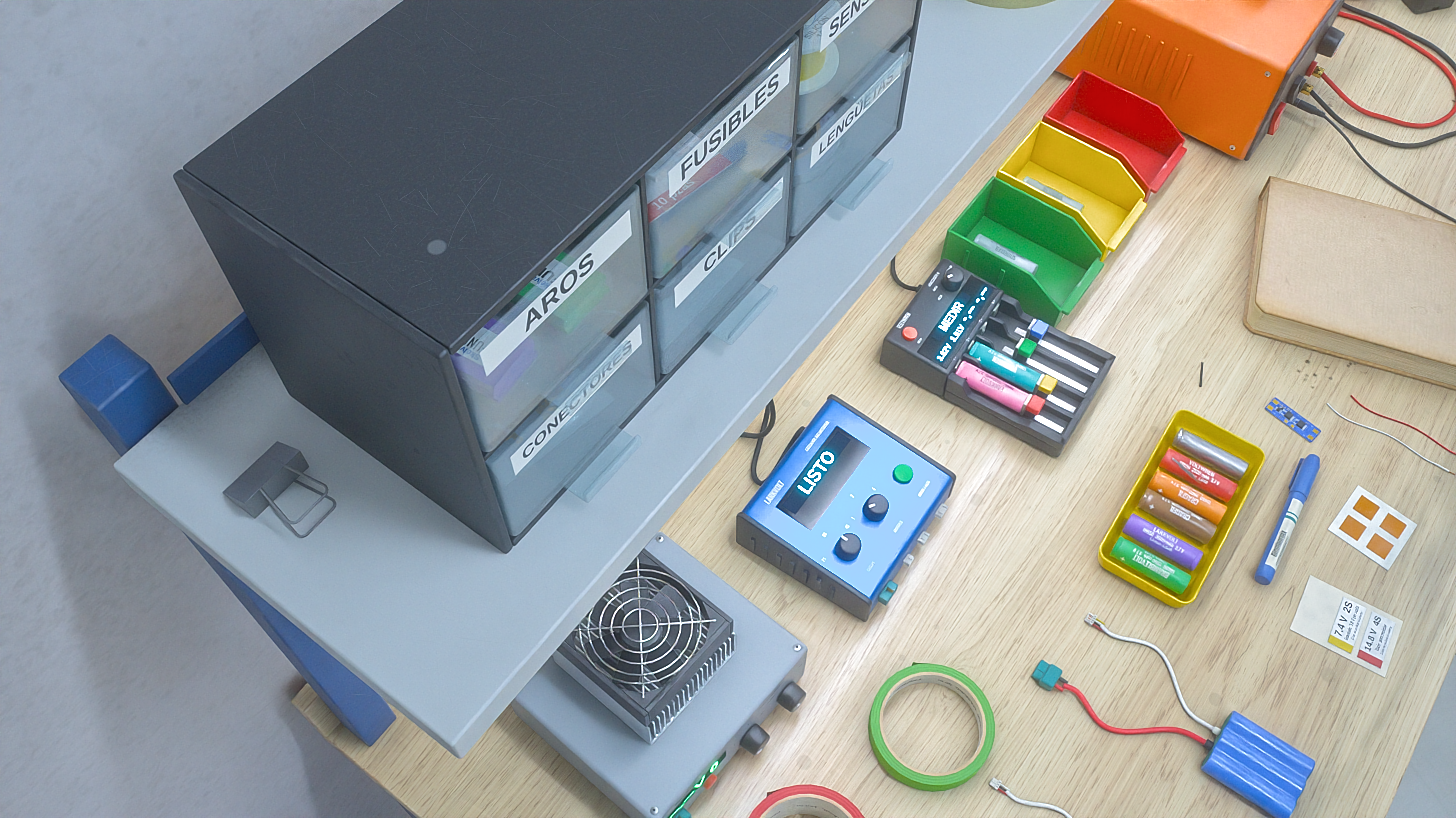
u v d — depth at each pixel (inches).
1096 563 39.45
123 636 27.96
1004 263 43.41
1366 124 50.63
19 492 23.06
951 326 42.49
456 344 15.31
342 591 19.56
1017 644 37.91
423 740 36.03
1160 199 48.09
